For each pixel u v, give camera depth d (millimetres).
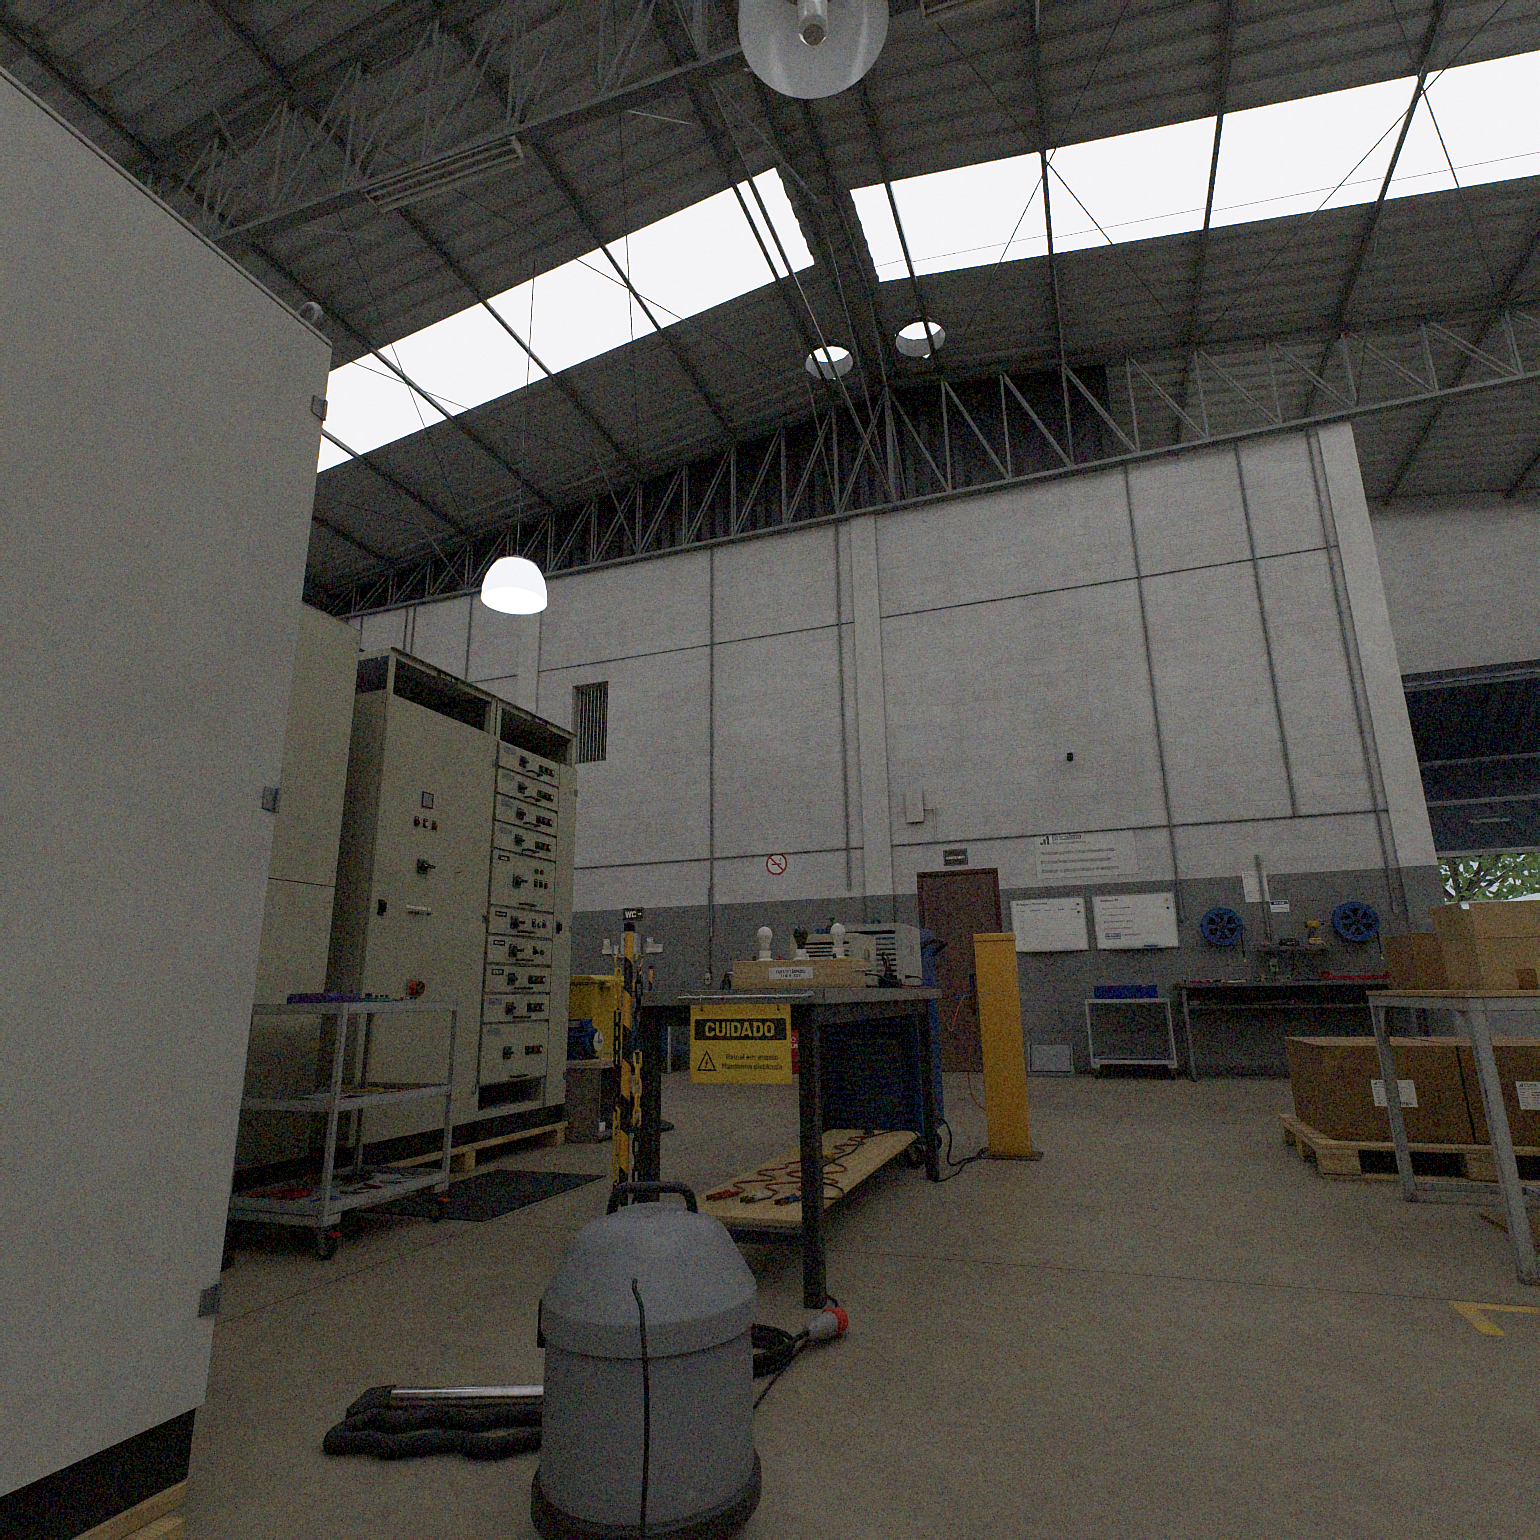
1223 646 9347
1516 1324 2163
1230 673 9265
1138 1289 2462
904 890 9922
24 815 1246
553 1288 1398
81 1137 1274
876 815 10173
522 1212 3475
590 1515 1255
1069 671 9838
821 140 8232
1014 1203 3487
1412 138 7531
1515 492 12202
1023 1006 9231
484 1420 1712
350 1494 1501
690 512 12215
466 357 10072
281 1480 1549
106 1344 1279
